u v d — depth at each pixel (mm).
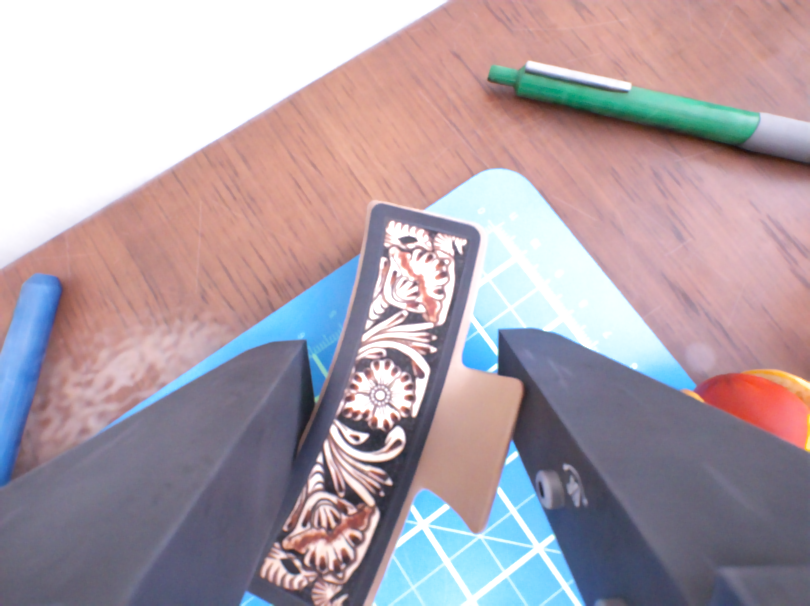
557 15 138
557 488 60
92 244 128
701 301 119
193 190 130
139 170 142
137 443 59
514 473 110
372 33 149
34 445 117
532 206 123
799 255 121
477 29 138
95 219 129
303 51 138
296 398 89
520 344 89
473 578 105
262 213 128
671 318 118
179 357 121
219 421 64
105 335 123
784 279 120
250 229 127
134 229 128
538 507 108
